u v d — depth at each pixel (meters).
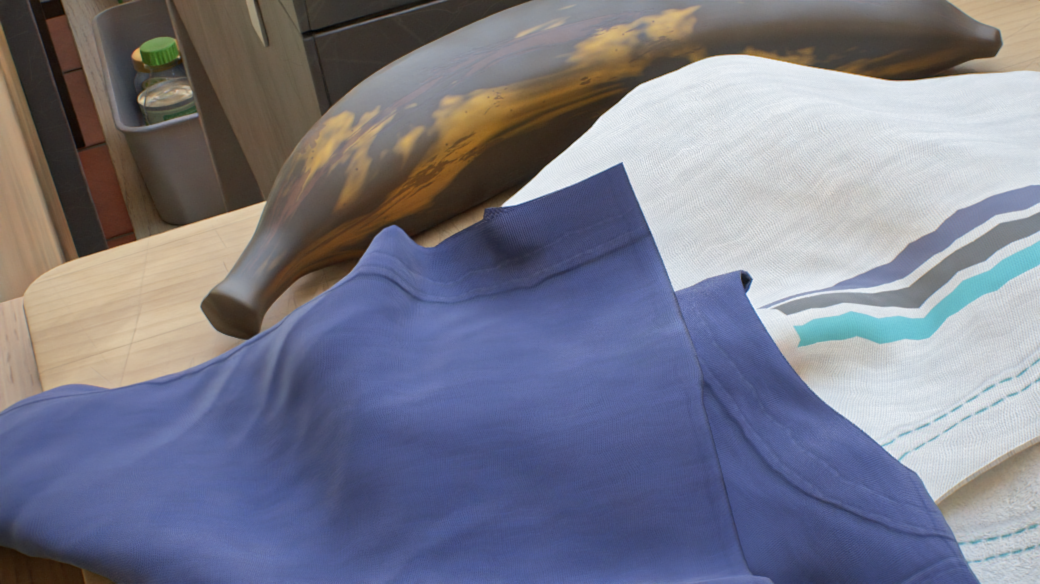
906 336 0.482
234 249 0.604
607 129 0.533
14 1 1.702
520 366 0.470
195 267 0.598
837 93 0.540
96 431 0.504
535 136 0.587
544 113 0.584
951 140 0.502
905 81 0.560
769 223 0.508
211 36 1.112
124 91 2.150
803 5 0.598
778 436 0.454
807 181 0.507
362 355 0.470
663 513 0.444
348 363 0.469
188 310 0.576
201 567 0.444
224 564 0.444
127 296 0.590
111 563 0.455
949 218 0.488
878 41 0.601
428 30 0.688
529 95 0.579
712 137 0.521
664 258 0.510
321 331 0.477
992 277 0.473
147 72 2.090
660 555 0.441
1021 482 0.445
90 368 0.557
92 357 0.562
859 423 0.463
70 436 0.505
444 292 0.501
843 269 0.500
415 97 0.573
